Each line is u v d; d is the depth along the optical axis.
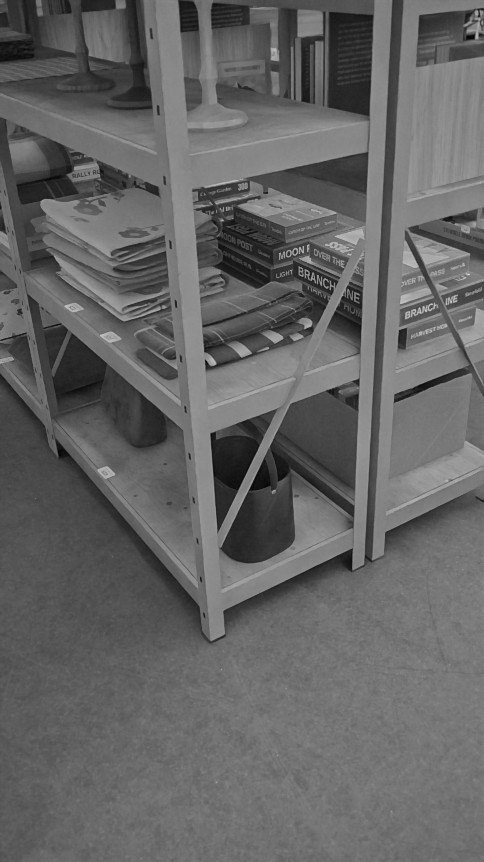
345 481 1.968
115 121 1.449
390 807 1.372
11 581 1.898
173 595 1.834
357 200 1.539
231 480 1.899
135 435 2.115
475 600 1.780
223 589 1.672
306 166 1.728
